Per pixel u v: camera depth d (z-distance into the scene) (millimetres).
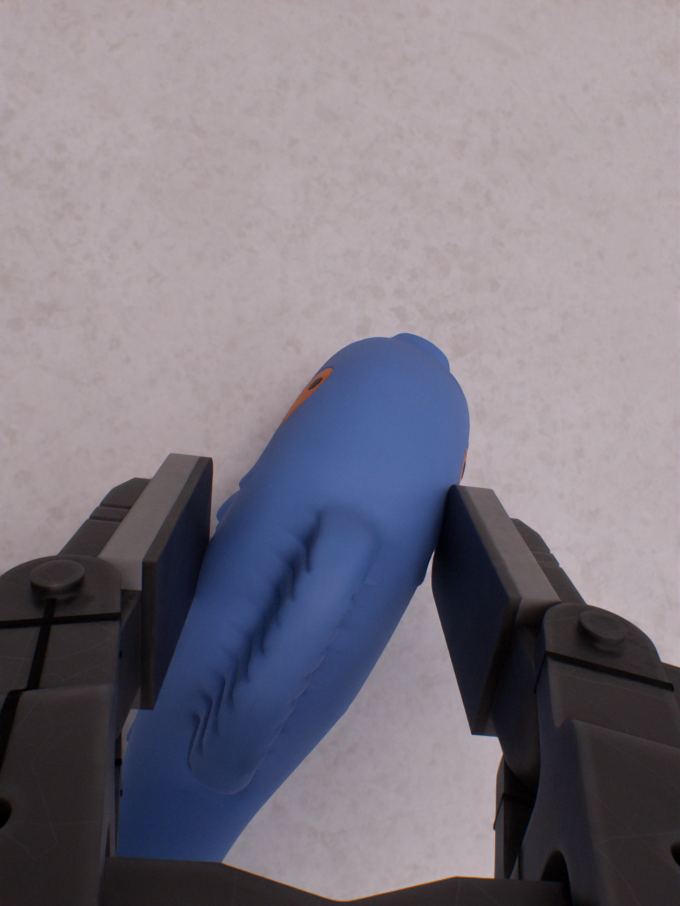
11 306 164
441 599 104
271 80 181
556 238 191
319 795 165
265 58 181
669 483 190
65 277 167
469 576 89
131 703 71
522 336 186
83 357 165
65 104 171
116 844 57
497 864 63
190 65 177
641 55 202
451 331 183
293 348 175
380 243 182
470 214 187
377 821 167
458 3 193
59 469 162
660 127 201
